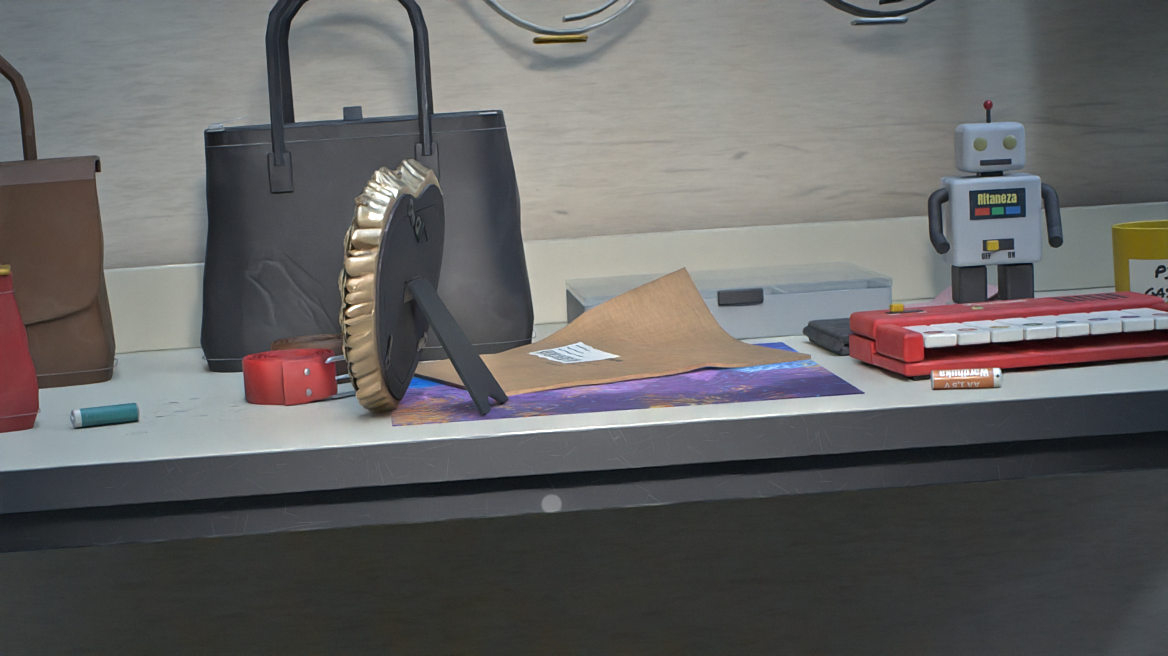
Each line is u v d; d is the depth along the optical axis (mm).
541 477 1532
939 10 2135
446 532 2208
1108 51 2154
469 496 1531
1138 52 2156
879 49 2139
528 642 2237
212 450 1501
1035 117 2162
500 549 2215
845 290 1918
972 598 2259
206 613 2208
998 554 2251
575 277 2126
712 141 2146
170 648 2213
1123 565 2263
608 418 1532
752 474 1542
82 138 2105
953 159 2165
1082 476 2241
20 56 2085
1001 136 1934
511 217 1903
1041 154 2170
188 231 2130
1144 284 1811
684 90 2134
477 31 2109
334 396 1705
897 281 2148
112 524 1518
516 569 2220
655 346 1865
